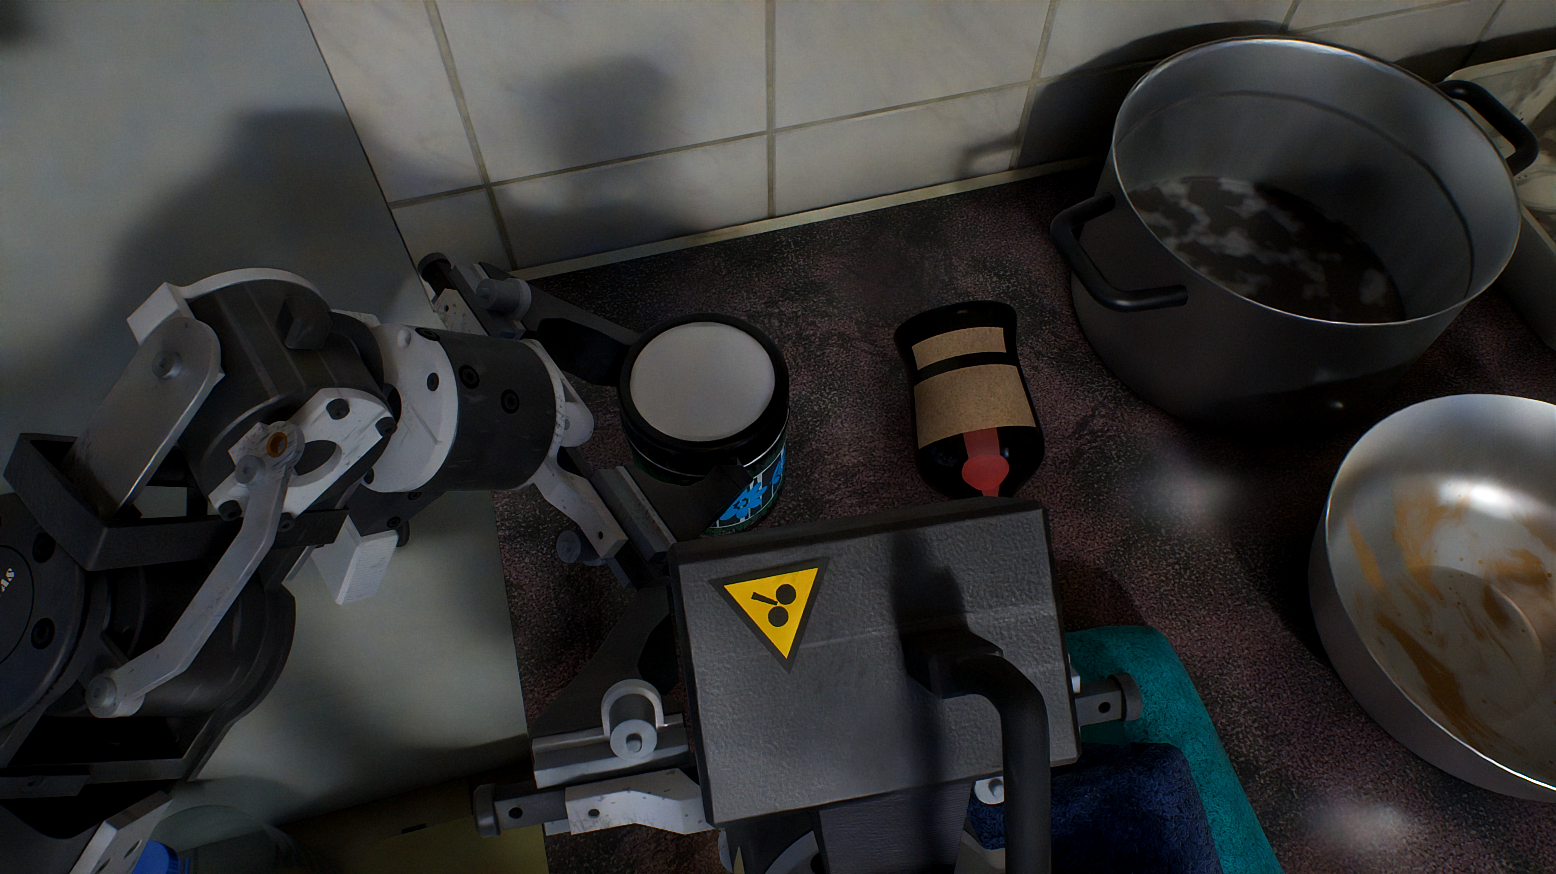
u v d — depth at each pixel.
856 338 0.603
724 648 0.181
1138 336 0.551
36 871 0.298
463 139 0.537
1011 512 0.188
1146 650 0.471
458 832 1.138
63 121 0.473
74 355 0.590
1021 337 0.603
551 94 0.529
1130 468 0.560
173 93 0.475
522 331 0.436
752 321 0.608
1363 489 0.521
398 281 0.607
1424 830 0.468
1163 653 0.472
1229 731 0.490
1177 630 0.515
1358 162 0.608
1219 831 0.431
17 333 0.566
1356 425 0.574
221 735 0.347
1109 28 0.589
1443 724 0.484
